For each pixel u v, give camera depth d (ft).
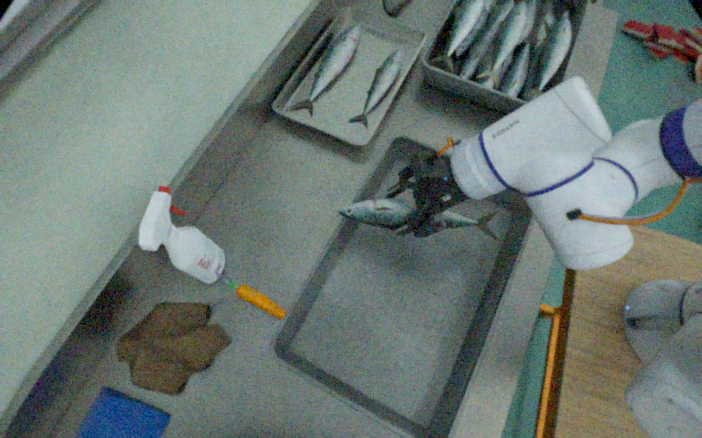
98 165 1.661
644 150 1.460
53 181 1.486
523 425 4.497
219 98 2.278
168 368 2.103
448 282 2.341
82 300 1.923
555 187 1.439
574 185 1.411
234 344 2.197
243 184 2.609
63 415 2.041
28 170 1.368
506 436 4.451
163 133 1.960
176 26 1.727
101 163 1.671
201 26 1.874
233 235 2.462
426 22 3.239
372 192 2.502
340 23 3.140
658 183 1.501
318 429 2.028
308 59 2.898
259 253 2.415
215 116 2.321
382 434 2.019
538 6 3.264
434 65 2.978
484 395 2.095
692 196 5.722
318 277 2.208
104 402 1.994
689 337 1.422
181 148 2.151
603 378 2.047
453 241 2.441
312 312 2.267
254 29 2.296
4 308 1.507
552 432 1.968
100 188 1.727
